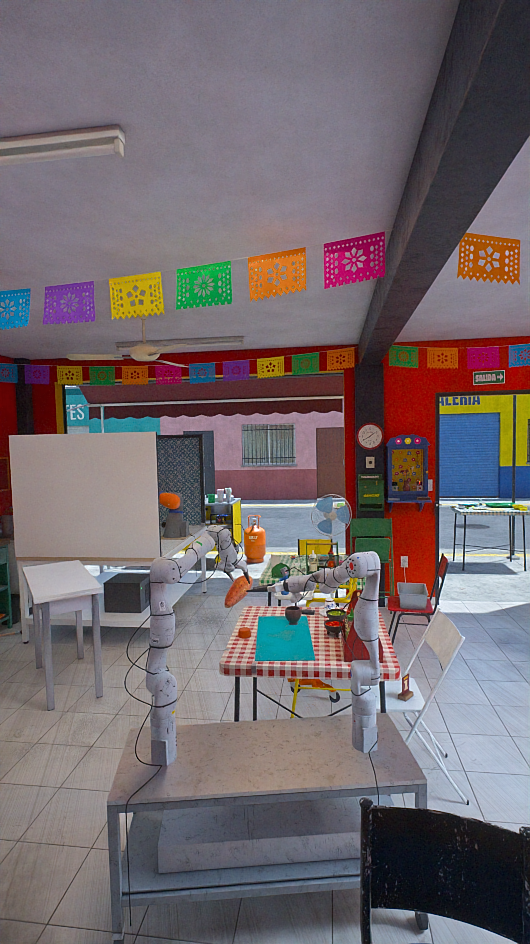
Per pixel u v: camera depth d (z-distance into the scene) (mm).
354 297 3442
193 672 3786
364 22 1173
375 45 1242
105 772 2652
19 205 2025
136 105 1443
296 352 5217
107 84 1356
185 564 1867
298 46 1240
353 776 1747
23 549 4326
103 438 4165
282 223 2246
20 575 4364
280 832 1804
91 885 1974
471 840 978
